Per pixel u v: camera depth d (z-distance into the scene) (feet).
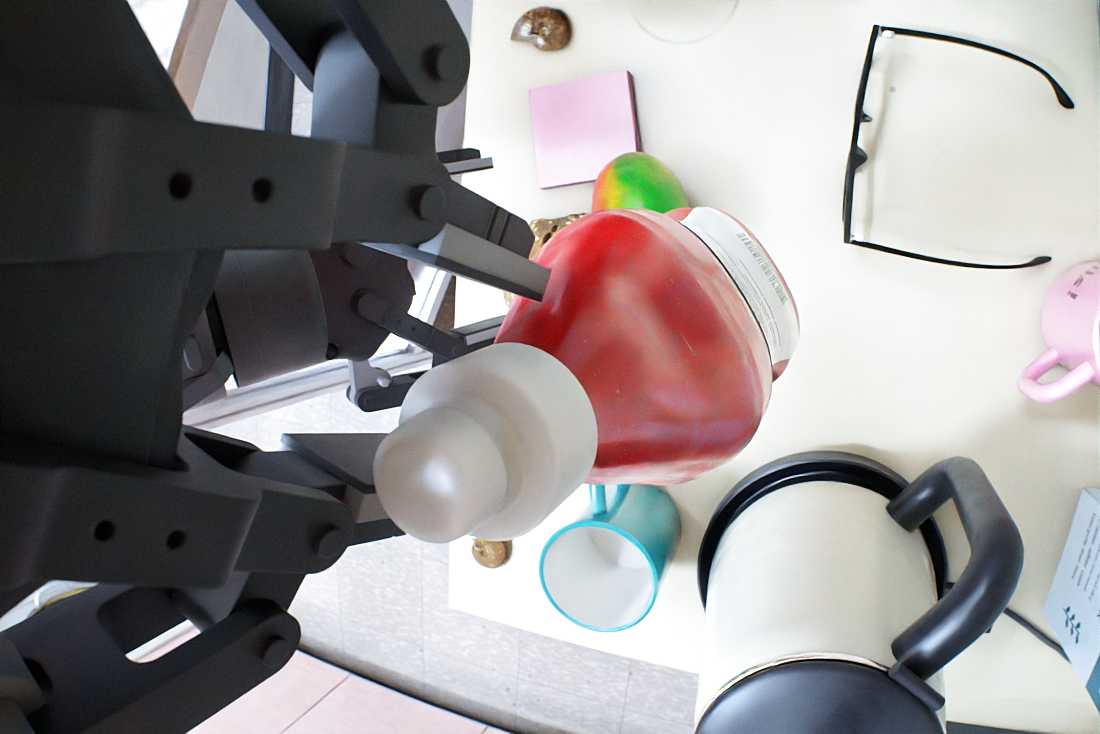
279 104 5.268
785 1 1.272
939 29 1.160
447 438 0.286
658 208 1.211
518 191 1.594
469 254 0.332
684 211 0.765
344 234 0.252
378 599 6.011
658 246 0.513
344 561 6.087
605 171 1.317
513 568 1.798
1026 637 1.295
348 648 6.323
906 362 1.322
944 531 1.344
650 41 1.403
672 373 0.439
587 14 1.444
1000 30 1.108
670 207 1.226
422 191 0.277
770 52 1.309
